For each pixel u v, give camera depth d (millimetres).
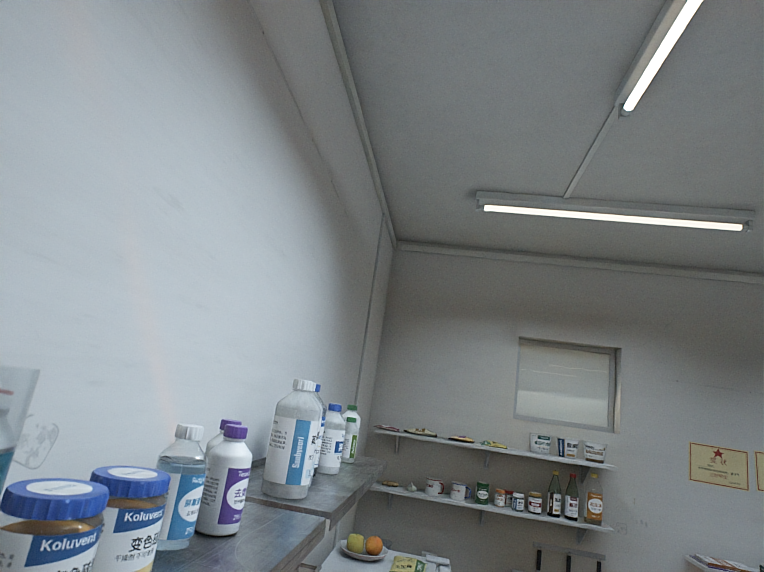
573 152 1850
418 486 2761
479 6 1250
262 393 1127
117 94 564
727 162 1757
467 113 1712
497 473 2713
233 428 632
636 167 1883
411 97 1671
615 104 1484
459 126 1799
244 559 531
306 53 1174
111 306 594
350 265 1922
